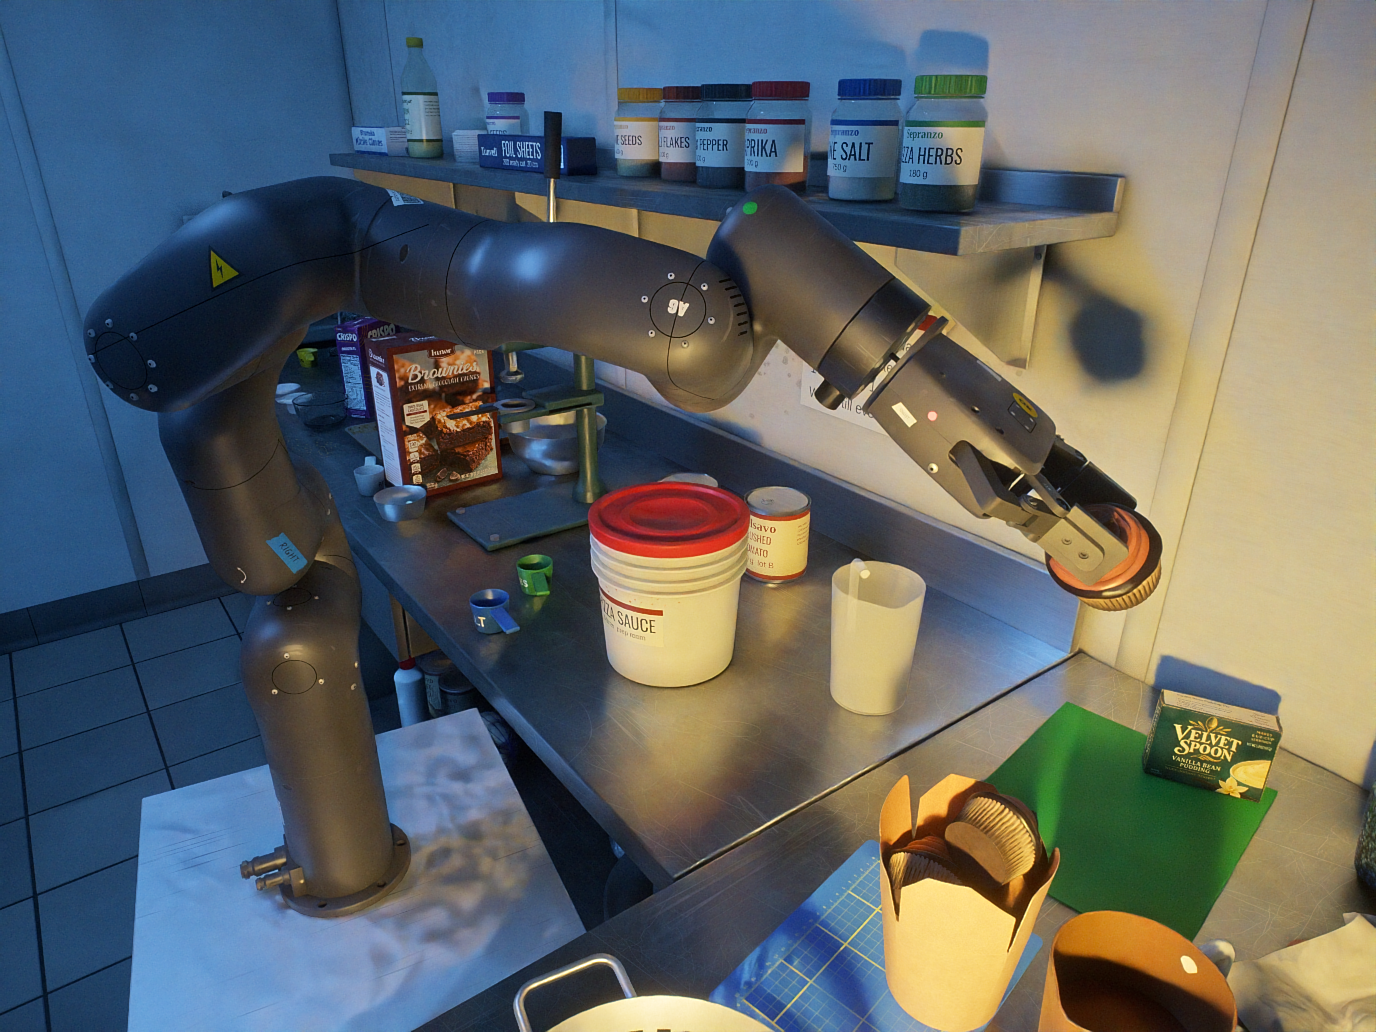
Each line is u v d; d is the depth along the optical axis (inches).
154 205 106.05
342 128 115.24
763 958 29.80
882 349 20.96
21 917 74.89
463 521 60.68
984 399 20.76
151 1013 30.36
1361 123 32.58
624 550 40.76
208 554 28.93
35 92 96.43
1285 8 33.48
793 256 21.28
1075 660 46.38
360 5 104.51
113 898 76.75
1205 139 36.80
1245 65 35.05
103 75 99.33
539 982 23.74
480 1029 27.56
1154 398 41.07
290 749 31.48
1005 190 43.66
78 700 102.49
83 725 98.31
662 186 52.15
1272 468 37.78
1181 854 34.10
